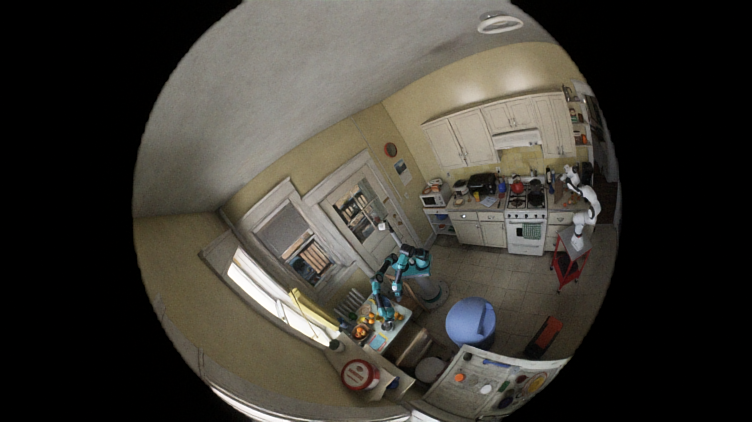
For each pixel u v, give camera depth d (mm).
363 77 894
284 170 1806
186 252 393
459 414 399
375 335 1613
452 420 321
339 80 739
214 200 955
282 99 551
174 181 289
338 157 2224
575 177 784
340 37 342
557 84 708
